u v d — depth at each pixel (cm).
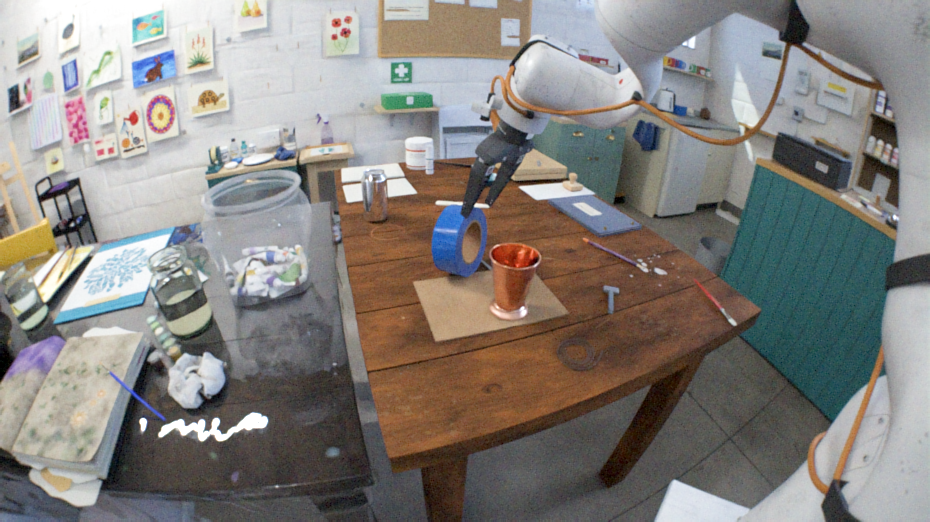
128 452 32.8
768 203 140.1
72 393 33.6
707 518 30.8
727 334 59.0
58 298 57.7
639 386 52.1
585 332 59.3
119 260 75.4
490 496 103.0
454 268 67.4
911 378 6.2
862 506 6.6
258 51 191.4
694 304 65.7
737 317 61.4
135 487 28.7
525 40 246.0
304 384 50.9
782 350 136.0
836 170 108.4
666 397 78.8
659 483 101.4
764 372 141.2
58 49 118.5
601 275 74.7
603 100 39.2
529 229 92.3
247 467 37.0
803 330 124.0
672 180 282.5
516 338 58.1
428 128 258.1
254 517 85.7
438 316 61.8
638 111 36.5
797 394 124.2
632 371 51.2
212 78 187.1
